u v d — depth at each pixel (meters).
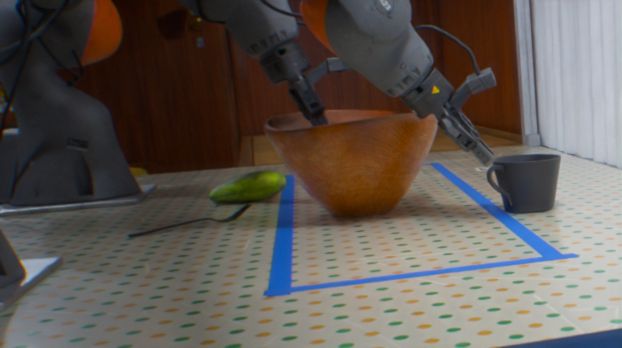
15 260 1.105
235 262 1.190
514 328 0.833
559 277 1.022
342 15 1.259
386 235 1.333
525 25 2.614
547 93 2.543
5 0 1.730
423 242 1.266
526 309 0.895
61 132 1.778
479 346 0.785
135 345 0.837
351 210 1.502
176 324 0.902
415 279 1.046
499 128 3.288
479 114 3.554
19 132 1.794
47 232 1.508
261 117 3.807
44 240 1.431
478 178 1.956
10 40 1.726
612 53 2.006
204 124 6.159
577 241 1.221
